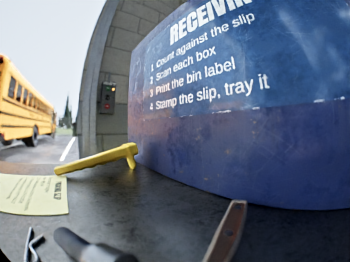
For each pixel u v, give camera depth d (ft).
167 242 0.238
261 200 0.356
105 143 2.426
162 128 0.796
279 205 0.303
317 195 0.210
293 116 0.313
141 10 3.141
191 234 0.271
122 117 2.741
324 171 0.213
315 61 0.244
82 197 0.393
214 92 0.534
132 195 0.501
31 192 0.243
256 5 0.364
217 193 0.496
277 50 0.338
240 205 0.336
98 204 0.377
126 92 2.841
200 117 0.587
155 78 0.877
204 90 0.573
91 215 0.296
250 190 0.395
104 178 0.654
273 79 0.359
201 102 0.583
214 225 0.304
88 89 1.986
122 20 2.739
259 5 0.355
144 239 0.242
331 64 0.201
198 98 0.597
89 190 0.471
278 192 0.318
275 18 0.320
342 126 0.184
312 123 0.265
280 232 0.194
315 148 0.250
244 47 0.430
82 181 0.549
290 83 0.317
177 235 0.268
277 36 0.330
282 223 0.226
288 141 0.320
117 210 0.367
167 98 0.766
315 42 0.230
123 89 2.794
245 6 0.401
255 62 0.403
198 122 0.594
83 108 1.912
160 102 0.818
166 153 0.761
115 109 2.642
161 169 0.798
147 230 0.283
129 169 0.875
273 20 0.328
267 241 0.181
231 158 0.467
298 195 0.262
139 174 0.786
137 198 0.479
